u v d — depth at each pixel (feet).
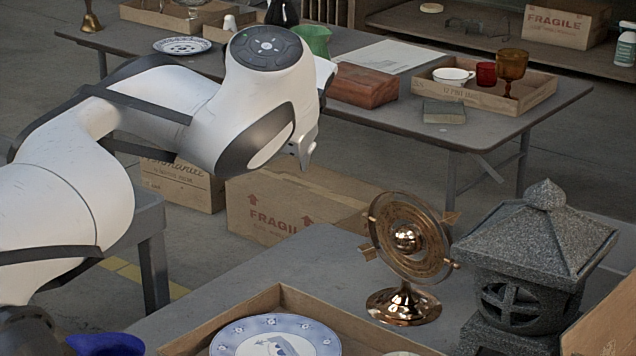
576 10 15.013
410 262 5.429
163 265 6.440
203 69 9.207
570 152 12.639
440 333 5.411
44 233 2.346
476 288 4.934
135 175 11.944
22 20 17.589
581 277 4.522
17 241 2.290
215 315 5.553
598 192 11.620
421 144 12.832
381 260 6.108
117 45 9.820
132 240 6.048
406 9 16.321
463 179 11.908
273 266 6.034
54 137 2.691
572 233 4.699
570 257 4.581
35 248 2.308
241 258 10.199
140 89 3.157
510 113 8.211
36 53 15.977
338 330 5.383
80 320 9.168
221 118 3.100
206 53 9.619
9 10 18.139
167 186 11.219
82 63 15.559
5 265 2.233
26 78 14.934
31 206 2.350
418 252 5.319
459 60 9.113
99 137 3.092
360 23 15.589
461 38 14.952
